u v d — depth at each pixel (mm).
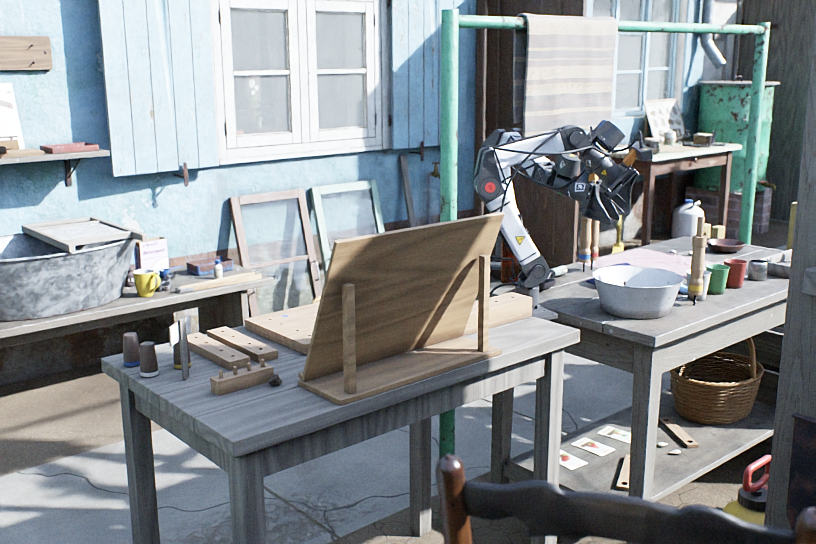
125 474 3026
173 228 4269
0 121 3619
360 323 1765
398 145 5003
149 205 4167
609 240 6662
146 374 1813
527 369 2075
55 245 3450
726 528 911
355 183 4915
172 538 2623
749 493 2189
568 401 3642
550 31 2580
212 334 2045
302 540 2608
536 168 2651
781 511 1871
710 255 2987
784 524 1870
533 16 2532
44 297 3374
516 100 2602
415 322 1885
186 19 4025
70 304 3452
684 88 6927
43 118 3779
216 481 2973
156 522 2022
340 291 1671
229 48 4268
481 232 1857
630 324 2227
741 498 2177
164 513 2766
